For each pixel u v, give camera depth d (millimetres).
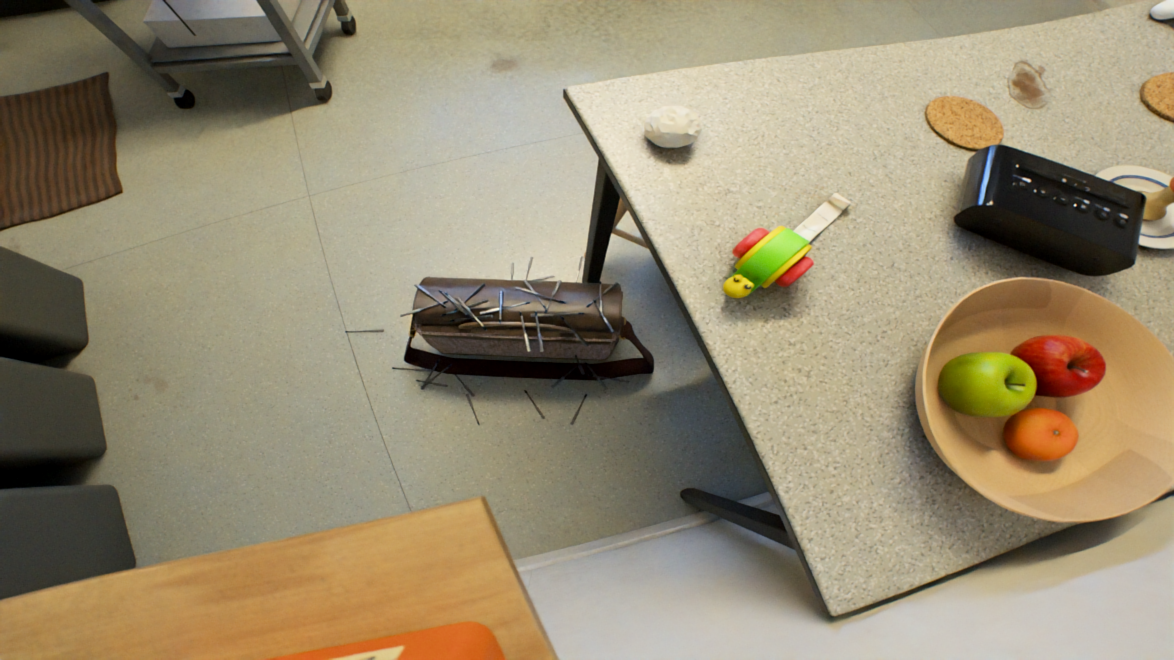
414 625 250
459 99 1458
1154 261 541
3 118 1447
